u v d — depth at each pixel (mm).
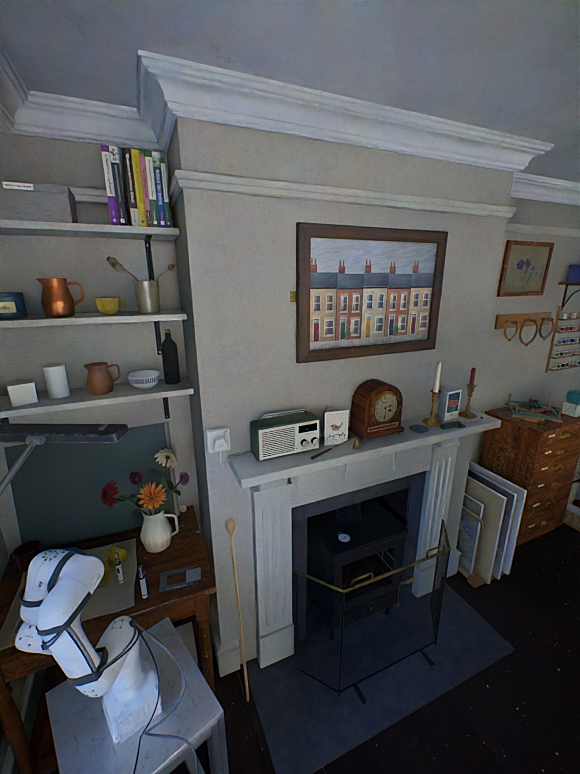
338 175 1299
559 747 1425
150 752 875
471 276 1689
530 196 2147
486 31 843
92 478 1519
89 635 1144
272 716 1531
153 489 1246
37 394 1365
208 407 1329
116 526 1574
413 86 1082
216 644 1668
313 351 1420
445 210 1513
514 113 1262
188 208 1129
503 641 1842
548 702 1576
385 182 1382
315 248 1318
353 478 1659
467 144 1433
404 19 803
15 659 1067
